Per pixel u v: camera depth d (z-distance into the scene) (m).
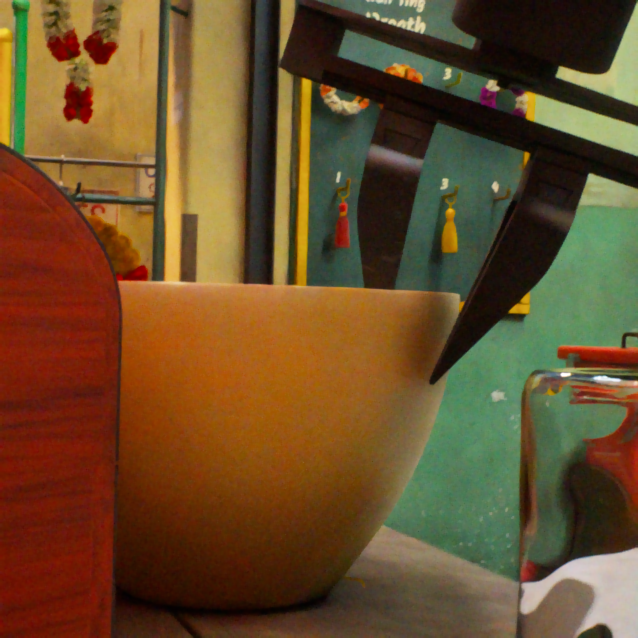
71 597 0.343
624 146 3.375
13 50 0.665
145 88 5.600
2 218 0.320
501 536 3.279
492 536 3.271
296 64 0.462
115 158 5.563
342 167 3.124
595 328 3.354
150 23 5.603
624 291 3.379
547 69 0.439
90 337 0.346
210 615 0.496
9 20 5.424
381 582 0.566
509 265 0.462
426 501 3.216
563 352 3.191
